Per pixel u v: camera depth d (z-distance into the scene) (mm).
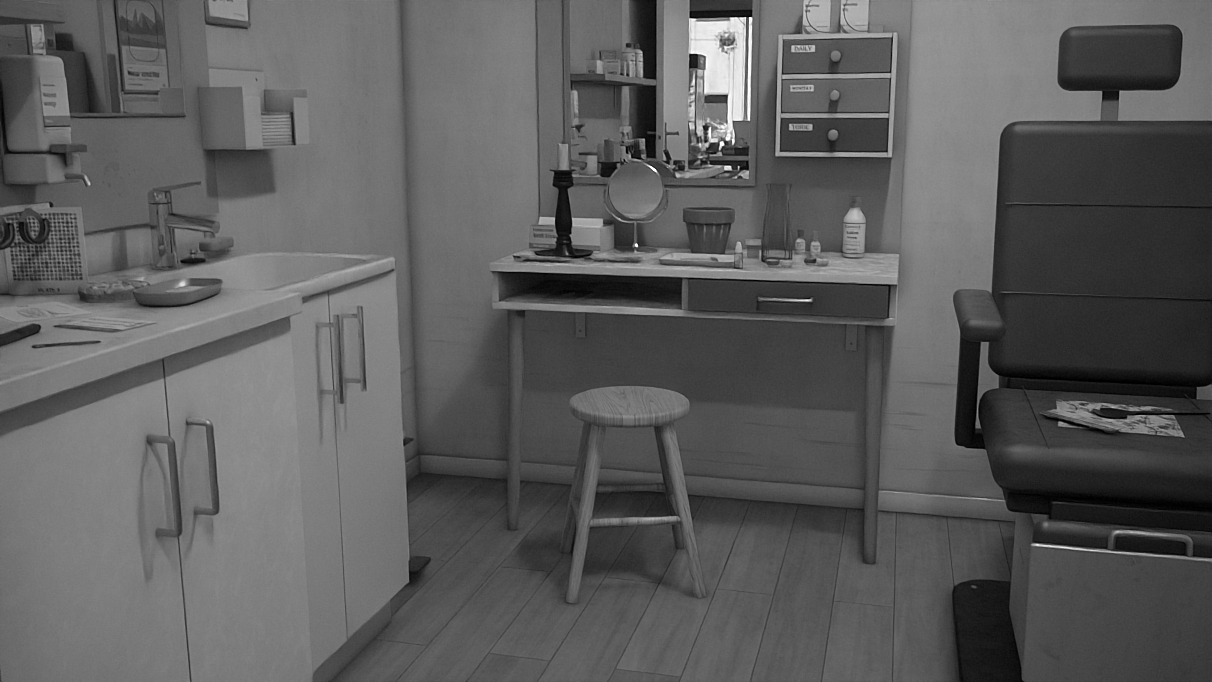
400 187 3365
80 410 1313
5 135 1856
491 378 3467
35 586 1257
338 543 2169
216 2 2411
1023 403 2254
